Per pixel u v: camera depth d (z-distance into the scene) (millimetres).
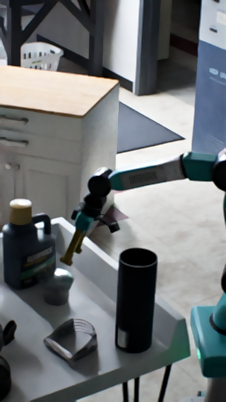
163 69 7518
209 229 4819
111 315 2573
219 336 2459
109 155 4811
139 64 6698
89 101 4396
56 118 4260
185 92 6969
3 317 2537
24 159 4421
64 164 4357
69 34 7560
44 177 4429
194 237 4727
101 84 4657
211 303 4124
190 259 4505
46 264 2702
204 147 5504
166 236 4725
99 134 4548
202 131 5483
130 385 3525
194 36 8607
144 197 5159
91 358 2372
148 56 6702
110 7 6887
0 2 6333
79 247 2582
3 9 7356
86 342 2441
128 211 4983
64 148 4319
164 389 2562
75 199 4426
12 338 2424
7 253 2629
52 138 4316
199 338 2462
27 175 4464
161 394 2572
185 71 7495
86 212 2453
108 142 4745
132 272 2273
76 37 7466
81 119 4218
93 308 2604
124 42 6830
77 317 2556
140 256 2369
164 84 7133
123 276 2296
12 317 2539
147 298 2319
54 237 2716
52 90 4535
